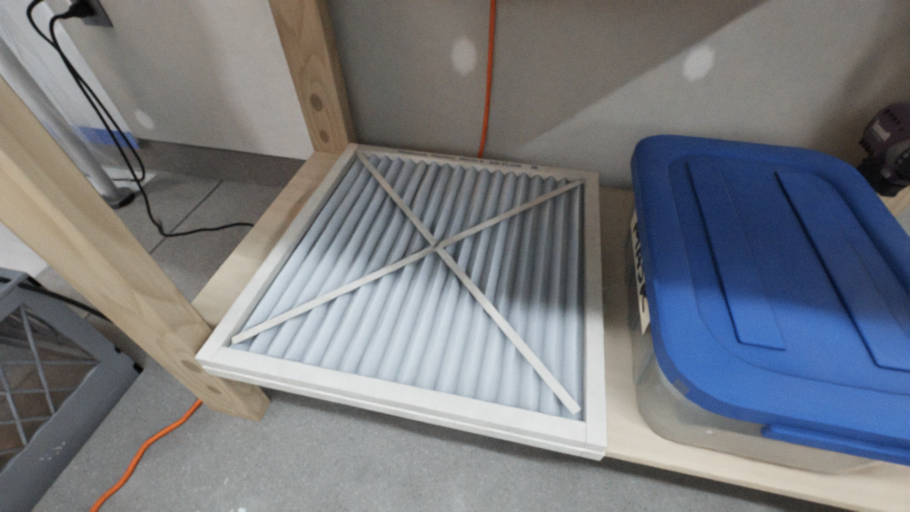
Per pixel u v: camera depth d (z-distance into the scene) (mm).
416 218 675
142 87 957
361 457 644
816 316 391
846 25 598
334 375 485
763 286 416
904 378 348
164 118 1012
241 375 506
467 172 777
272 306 571
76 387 635
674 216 479
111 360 682
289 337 535
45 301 572
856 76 641
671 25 644
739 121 727
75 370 747
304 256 636
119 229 393
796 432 330
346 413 692
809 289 413
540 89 761
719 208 493
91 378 653
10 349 777
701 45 655
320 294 574
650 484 617
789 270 430
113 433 671
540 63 728
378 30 746
